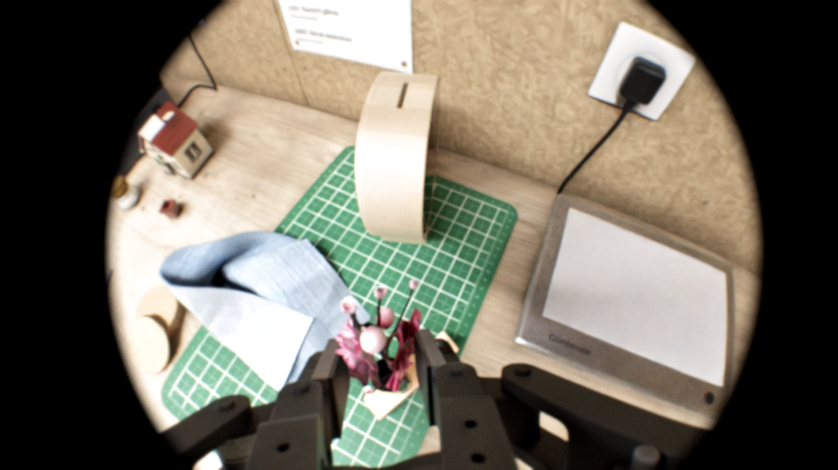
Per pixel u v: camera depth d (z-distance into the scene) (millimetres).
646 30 227
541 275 348
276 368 295
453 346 300
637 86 250
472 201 421
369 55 377
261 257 338
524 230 404
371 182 247
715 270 359
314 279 349
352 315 73
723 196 323
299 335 310
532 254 387
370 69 399
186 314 332
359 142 237
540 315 325
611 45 250
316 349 307
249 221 398
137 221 393
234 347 306
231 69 503
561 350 308
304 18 358
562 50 281
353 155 456
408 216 269
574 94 316
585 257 360
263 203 413
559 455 71
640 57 239
